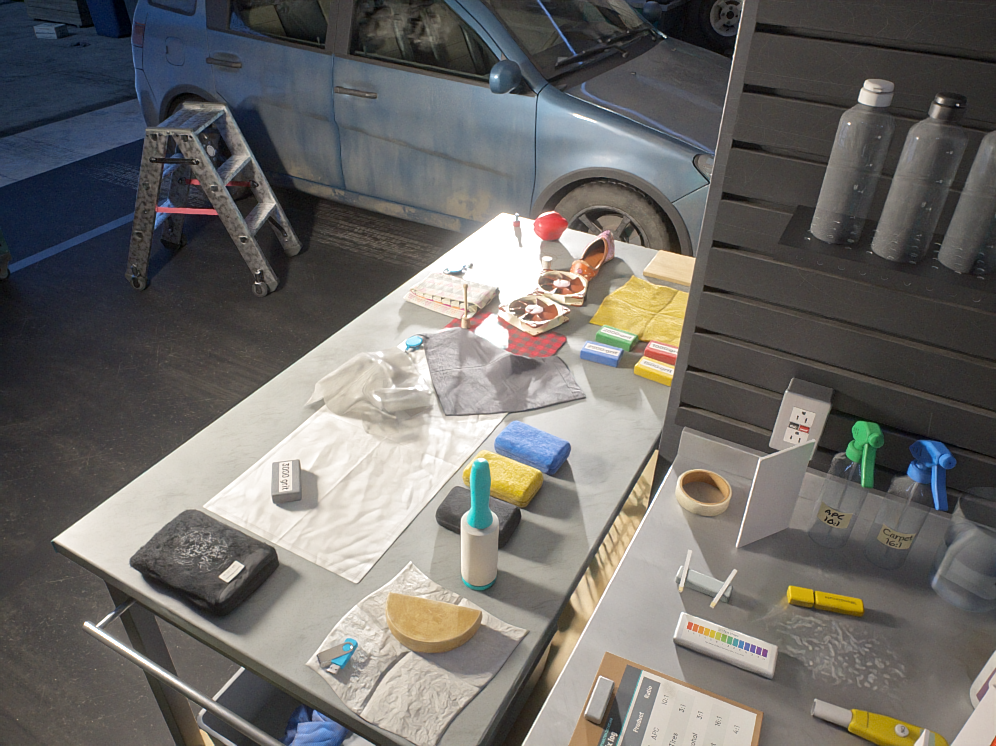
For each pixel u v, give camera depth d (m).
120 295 3.542
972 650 1.022
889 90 0.838
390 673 0.999
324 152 3.868
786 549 1.168
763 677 0.985
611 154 3.136
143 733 1.811
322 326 3.357
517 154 3.333
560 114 3.168
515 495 1.240
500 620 1.072
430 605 1.054
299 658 1.014
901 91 0.913
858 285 1.057
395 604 1.056
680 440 1.327
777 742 0.912
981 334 1.009
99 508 1.230
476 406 1.474
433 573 1.140
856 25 0.902
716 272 1.152
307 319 3.403
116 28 8.056
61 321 3.341
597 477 1.322
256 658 1.013
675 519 1.216
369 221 4.291
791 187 1.035
